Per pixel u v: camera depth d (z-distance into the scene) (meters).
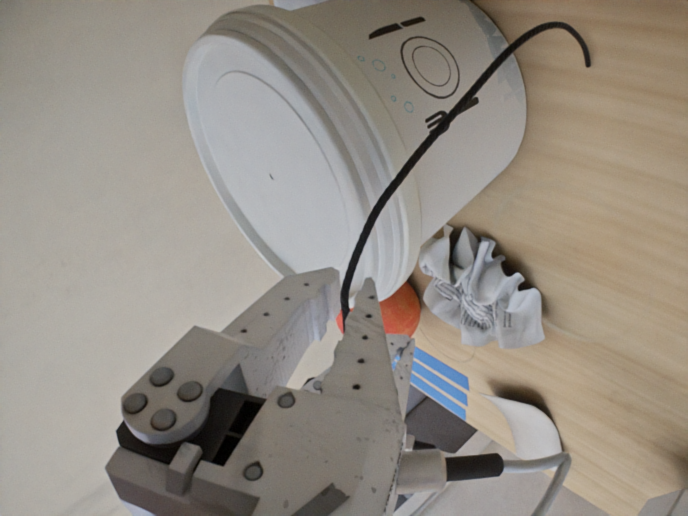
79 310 0.500
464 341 0.406
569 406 0.382
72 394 0.524
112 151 0.465
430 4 0.231
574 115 0.240
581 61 0.218
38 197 0.429
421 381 0.588
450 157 0.222
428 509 1.428
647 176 0.224
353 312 0.151
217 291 0.614
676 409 0.283
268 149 0.237
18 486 0.504
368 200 0.191
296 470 0.097
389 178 0.189
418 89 0.205
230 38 0.191
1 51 0.353
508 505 1.327
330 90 0.178
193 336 0.127
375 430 0.105
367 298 0.157
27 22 0.359
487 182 0.278
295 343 0.155
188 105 0.271
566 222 0.287
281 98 0.201
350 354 0.135
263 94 0.210
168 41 0.458
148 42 0.445
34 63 0.378
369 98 0.181
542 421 0.421
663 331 0.264
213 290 0.610
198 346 0.124
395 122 0.197
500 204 0.325
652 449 0.321
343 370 0.129
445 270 0.360
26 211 0.425
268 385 0.142
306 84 0.178
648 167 0.220
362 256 0.228
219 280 0.610
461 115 0.221
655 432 0.310
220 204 0.573
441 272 0.371
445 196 0.233
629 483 0.365
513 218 0.322
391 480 0.100
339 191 0.209
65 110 0.417
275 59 0.180
